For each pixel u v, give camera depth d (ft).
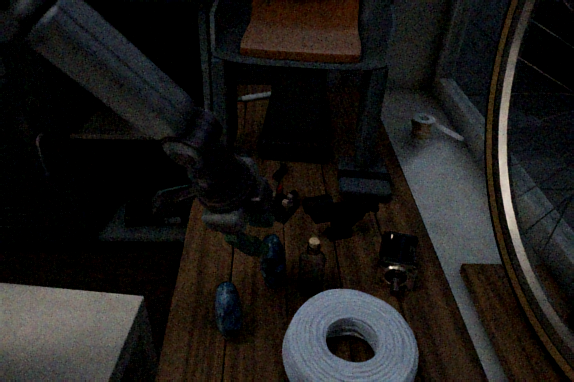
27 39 1.154
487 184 2.482
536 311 2.051
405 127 3.763
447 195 3.039
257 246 1.977
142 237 4.850
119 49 1.194
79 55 1.151
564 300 2.269
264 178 1.709
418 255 2.576
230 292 1.956
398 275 2.296
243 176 1.630
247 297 2.301
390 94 4.258
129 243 5.134
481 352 2.094
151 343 2.754
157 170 5.839
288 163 3.278
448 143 3.578
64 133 4.055
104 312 2.450
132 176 5.719
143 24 5.016
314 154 3.229
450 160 3.383
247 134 3.586
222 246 2.585
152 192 5.472
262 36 3.002
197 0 3.434
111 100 1.302
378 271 2.329
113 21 4.992
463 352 2.086
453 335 2.158
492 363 2.050
